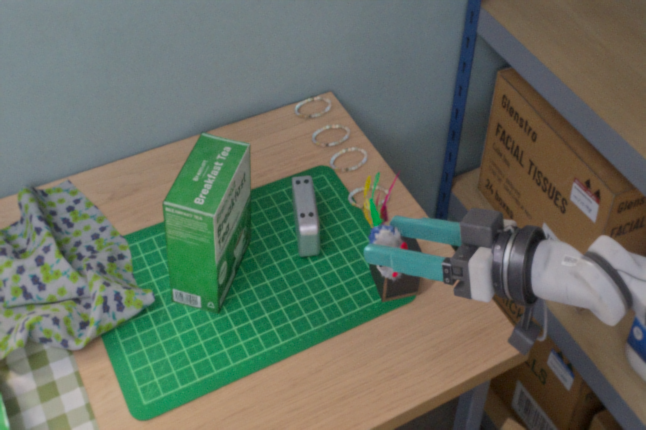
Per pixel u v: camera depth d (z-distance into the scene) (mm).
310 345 1204
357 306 1256
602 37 1588
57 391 1135
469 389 1199
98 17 1315
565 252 820
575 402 1782
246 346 1198
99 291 1193
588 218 1582
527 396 1931
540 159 1673
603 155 1574
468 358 1206
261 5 1454
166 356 1180
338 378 1172
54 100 1353
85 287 1223
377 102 1720
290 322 1230
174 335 1204
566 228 1648
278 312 1242
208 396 1142
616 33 1600
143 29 1365
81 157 1435
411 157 1864
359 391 1159
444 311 1261
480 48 1788
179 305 1241
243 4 1435
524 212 1764
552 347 1801
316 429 1116
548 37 1579
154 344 1192
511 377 1968
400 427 2155
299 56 1555
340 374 1177
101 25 1324
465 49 1715
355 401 1148
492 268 841
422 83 1756
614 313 782
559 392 1821
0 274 1213
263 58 1517
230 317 1231
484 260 837
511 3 1653
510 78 1724
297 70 1571
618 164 1409
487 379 1211
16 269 1212
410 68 1716
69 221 1345
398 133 1801
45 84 1330
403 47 1675
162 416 1118
